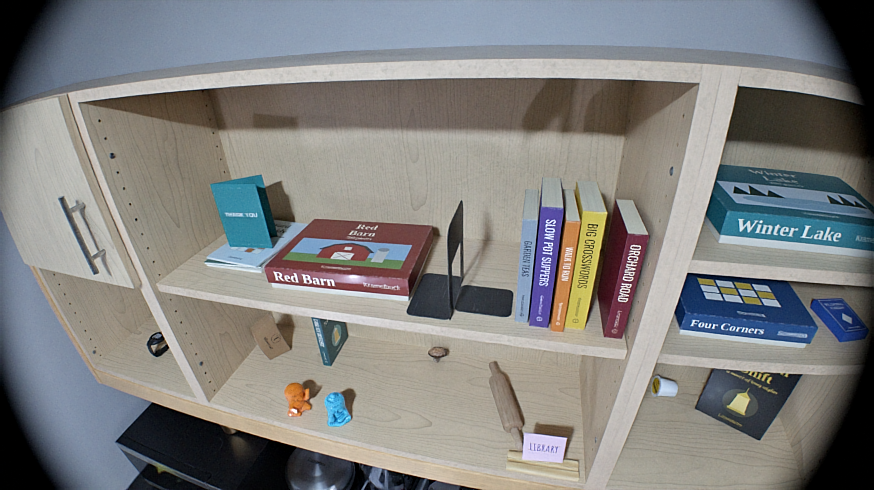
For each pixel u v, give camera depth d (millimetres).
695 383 891
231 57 800
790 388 657
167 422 1225
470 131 746
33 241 764
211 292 719
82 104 572
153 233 740
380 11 689
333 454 865
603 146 699
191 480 1063
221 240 904
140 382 973
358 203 888
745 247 476
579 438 796
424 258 759
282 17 734
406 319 631
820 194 499
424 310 646
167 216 770
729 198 496
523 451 725
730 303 553
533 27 643
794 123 591
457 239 628
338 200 898
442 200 832
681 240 439
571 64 382
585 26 622
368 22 703
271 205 954
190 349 851
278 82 467
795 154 613
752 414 731
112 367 1011
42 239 747
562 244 522
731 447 733
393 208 872
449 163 788
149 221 729
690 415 816
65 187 639
